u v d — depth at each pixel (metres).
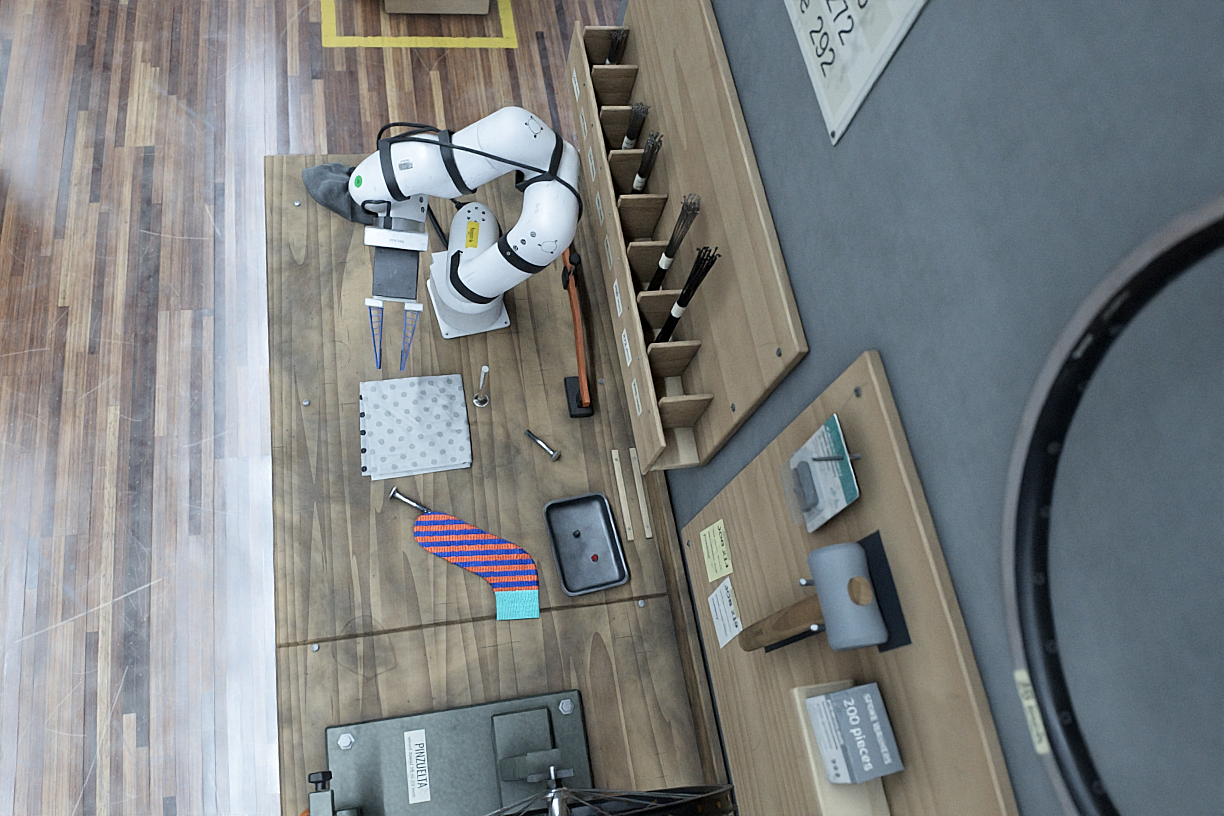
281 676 1.319
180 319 2.437
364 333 1.566
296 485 1.437
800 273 0.952
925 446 0.753
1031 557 0.528
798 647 0.998
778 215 0.993
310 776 1.093
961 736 0.707
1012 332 0.636
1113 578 0.558
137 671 2.065
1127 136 0.517
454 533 1.442
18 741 1.961
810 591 0.956
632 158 1.350
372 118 2.818
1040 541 0.526
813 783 0.831
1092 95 0.540
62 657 2.048
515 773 1.173
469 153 1.197
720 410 1.172
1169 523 0.511
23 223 2.474
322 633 1.352
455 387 1.545
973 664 0.702
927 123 0.713
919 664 0.761
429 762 1.290
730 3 1.075
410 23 3.004
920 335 0.747
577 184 1.235
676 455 1.264
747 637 1.035
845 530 0.869
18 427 2.244
